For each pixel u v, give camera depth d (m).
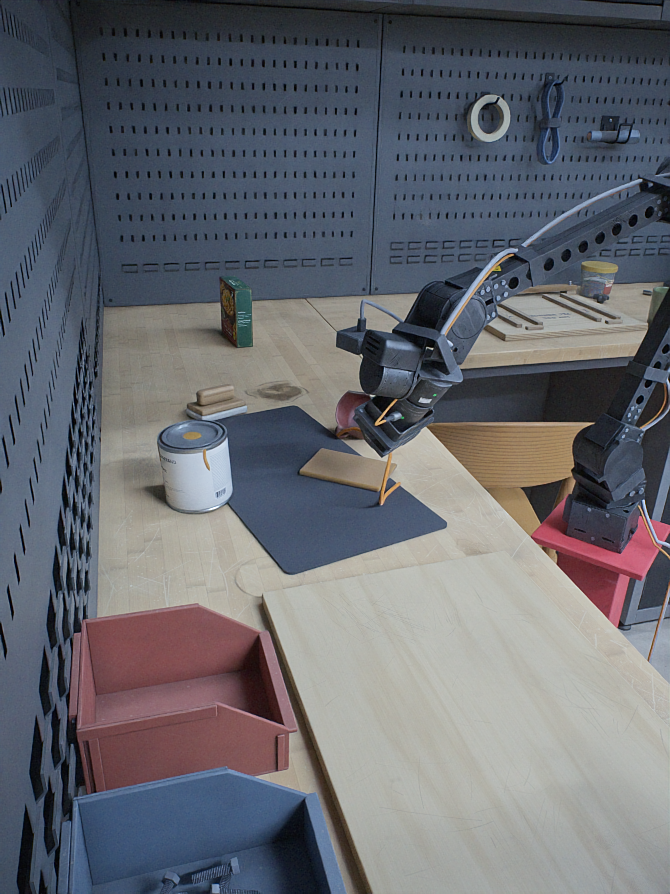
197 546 0.885
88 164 1.701
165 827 0.424
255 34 1.682
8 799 0.282
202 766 0.486
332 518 0.944
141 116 1.689
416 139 1.964
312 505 0.973
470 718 0.630
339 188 1.884
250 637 0.581
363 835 0.527
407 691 0.657
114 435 1.164
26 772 0.321
